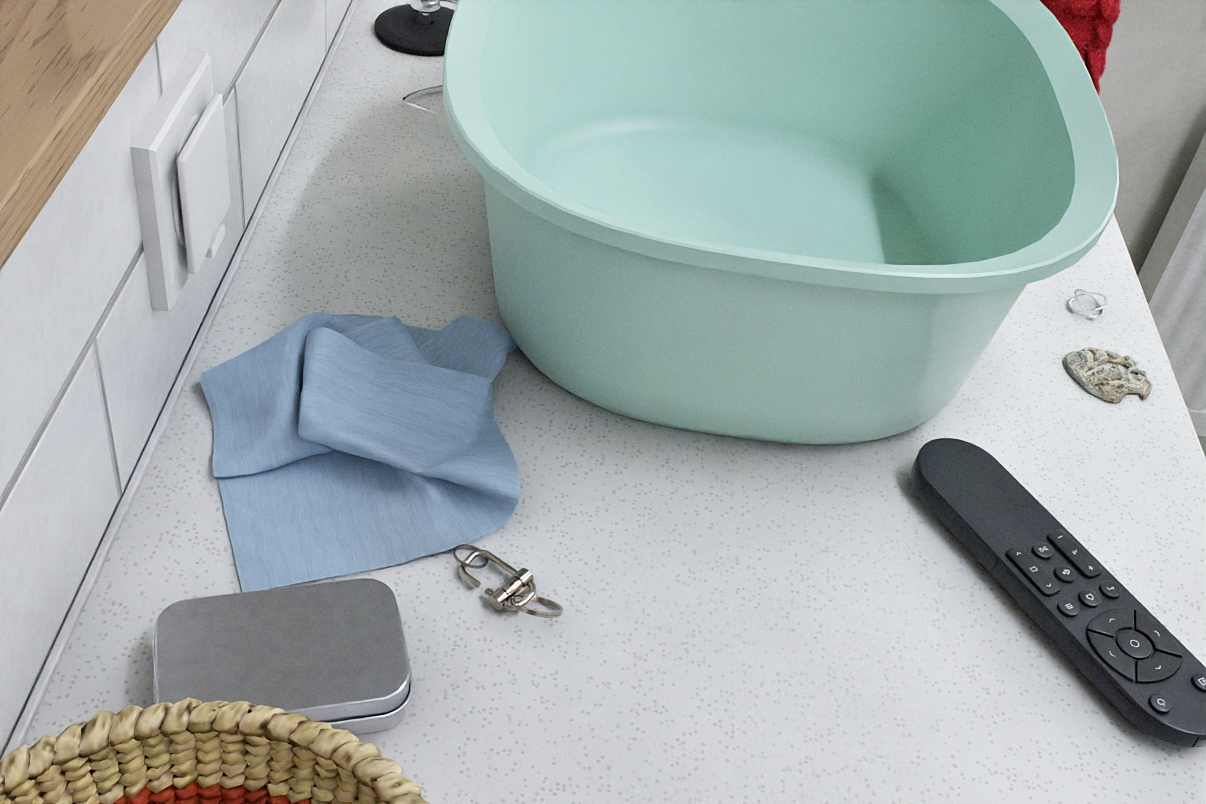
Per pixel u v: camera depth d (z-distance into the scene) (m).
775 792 0.514
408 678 0.508
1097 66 0.815
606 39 0.817
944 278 0.539
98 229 0.513
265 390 0.614
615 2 0.807
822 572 0.599
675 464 0.639
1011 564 0.594
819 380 0.609
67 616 0.533
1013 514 0.618
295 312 0.691
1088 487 0.659
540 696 0.534
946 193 0.791
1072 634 0.569
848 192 0.824
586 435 0.647
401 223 0.758
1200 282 1.743
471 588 0.571
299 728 0.350
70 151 0.445
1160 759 0.545
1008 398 0.702
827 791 0.517
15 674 0.489
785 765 0.523
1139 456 0.680
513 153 0.764
